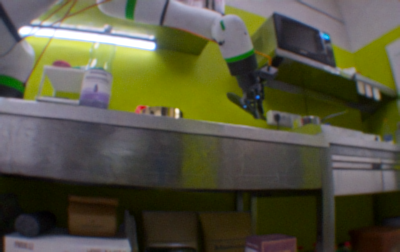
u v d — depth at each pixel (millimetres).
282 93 1755
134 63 1426
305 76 1591
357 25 2197
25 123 544
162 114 691
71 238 624
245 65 755
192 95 1503
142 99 1392
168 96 1449
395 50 1656
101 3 759
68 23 1209
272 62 1436
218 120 1522
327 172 826
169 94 1454
